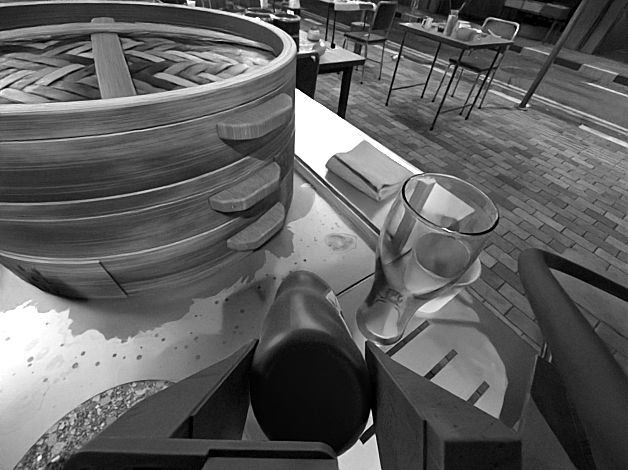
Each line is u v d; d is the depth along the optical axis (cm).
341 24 628.9
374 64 420.2
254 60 34.5
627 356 123.5
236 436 10.7
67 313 30.3
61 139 18.4
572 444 23.7
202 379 9.3
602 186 228.1
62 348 27.8
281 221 35.8
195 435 7.4
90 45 28.5
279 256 38.6
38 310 30.2
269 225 34.9
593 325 133.4
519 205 197.6
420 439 7.4
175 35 35.1
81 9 42.1
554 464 22.6
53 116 17.2
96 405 14.8
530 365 31.0
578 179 232.7
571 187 222.0
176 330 30.2
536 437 23.9
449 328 33.3
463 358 30.9
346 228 43.7
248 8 121.0
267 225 34.8
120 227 24.8
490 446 6.5
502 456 6.5
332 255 39.6
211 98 21.9
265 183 29.4
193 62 29.7
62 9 40.8
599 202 210.6
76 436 13.8
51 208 21.7
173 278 32.2
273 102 26.8
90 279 28.5
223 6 570.5
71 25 29.7
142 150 21.0
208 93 21.5
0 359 26.5
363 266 38.7
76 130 18.2
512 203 199.0
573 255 166.4
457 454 6.5
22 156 18.4
